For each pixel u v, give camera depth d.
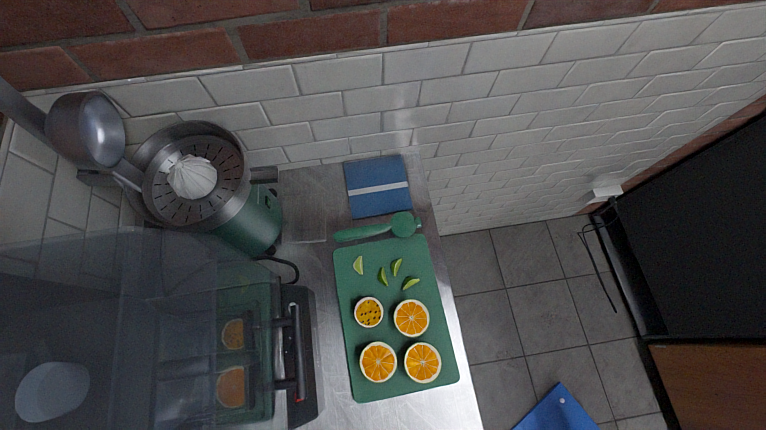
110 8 0.422
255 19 0.469
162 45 0.481
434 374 0.650
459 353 0.706
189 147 0.611
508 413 1.457
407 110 0.709
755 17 0.613
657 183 1.330
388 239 0.778
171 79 0.540
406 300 0.697
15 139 0.506
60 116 0.388
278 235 0.794
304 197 0.814
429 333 0.708
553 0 0.513
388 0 0.470
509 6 0.511
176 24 0.455
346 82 0.604
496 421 1.446
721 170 1.092
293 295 0.610
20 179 0.504
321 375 0.663
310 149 0.789
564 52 0.621
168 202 0.574
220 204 0.573
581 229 1.742
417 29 0.523
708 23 0.610
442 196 1.209
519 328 1.575
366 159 0.863
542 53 0.614
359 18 0.491
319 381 0.633
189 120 0.578
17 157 0.505
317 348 0.662
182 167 0.530
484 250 1.704
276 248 0.783
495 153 0.958
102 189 0.665
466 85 0.664
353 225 0.802
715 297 1.171
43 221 0.531
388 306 0.727
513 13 0.524
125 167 0.529
